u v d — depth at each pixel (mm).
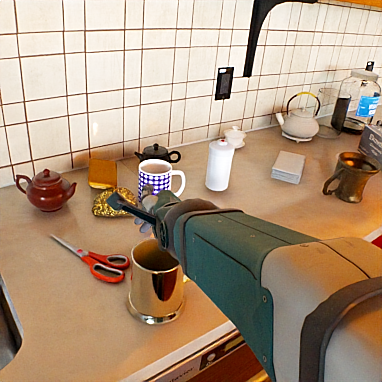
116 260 746
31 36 816
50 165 1005
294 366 155
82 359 543
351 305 137
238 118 1374
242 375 864
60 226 824
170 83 1120
